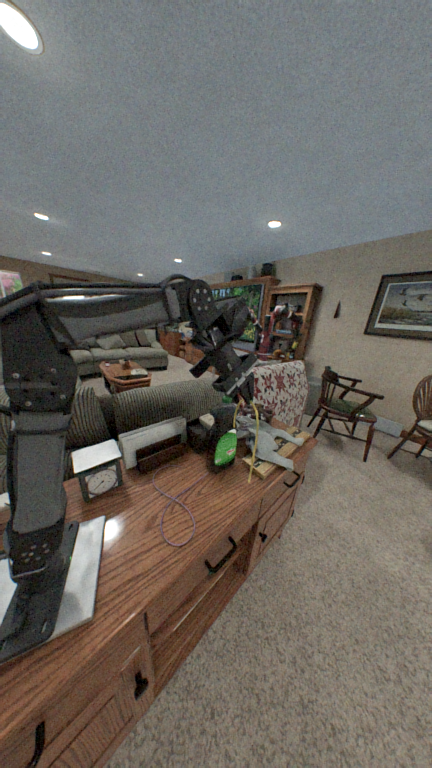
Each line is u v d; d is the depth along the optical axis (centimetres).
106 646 28.4
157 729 56.2
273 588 90.3
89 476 47.0
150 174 158.0
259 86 91.9
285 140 118.0
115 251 365.9
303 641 75.2
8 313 17.7
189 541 42.2
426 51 73.6
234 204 188.3
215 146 127.0
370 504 140.2
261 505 63.2
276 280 325.5
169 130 118.7
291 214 195.5
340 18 68.3
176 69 88.3
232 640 74.1
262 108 101.4
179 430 70.7
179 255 356.9
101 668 31.7
